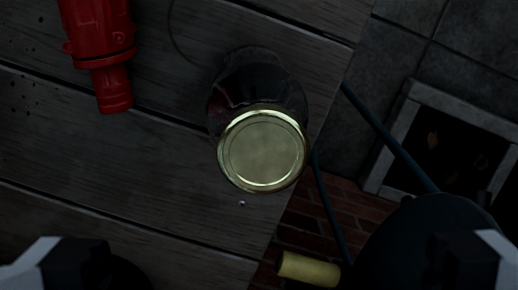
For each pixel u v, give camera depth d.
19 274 0.079
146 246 0.410
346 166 1.336
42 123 0.364
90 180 0.384
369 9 0.339
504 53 1.223
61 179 0.383
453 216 0.366
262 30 0.343
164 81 0.355
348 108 1.271
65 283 0.084
